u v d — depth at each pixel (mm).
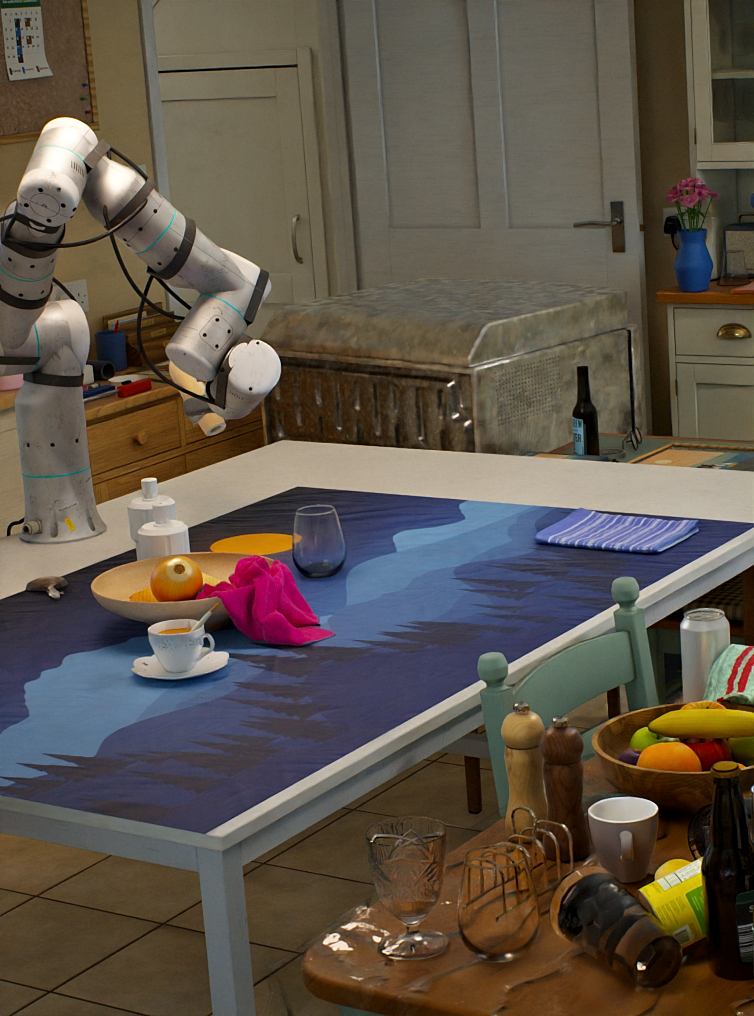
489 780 5125
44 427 4081
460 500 4219
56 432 4085
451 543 3911
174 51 7494
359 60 6976
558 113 6686
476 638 3352
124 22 6129
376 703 3088
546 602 3512
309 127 7256
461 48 6801
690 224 6286
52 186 3716
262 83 7326
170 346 3925
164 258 3881
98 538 4132
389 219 7068
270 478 4523
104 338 6004
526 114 6741
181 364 3955
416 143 6958
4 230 3825
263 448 4815
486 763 5234
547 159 6740
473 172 6880
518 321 5347
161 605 3371
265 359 3921
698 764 2799
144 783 2844
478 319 5339
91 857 4840
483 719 3149
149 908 4551
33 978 4267
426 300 5702
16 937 4458
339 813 4990
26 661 3400
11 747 3016
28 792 2842
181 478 4582
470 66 6799
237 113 7417
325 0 7044
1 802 2845
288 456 4717
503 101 6770
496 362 5294
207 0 7372
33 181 3718
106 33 6072
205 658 3325
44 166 3735
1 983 4255
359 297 5839
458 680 3162
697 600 4674
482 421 5276
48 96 5886
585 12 6565
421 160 6963
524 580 3645
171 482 4552
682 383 6381
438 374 5354
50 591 3742
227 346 3941
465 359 5250
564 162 6714
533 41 6673
